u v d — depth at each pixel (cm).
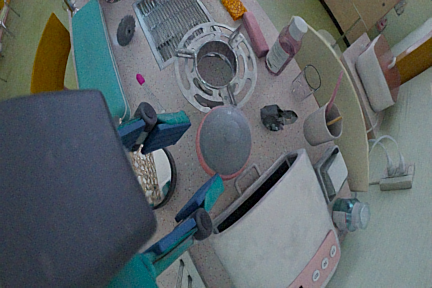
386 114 53.1
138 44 32.8
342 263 29.2
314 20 138.9
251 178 32.6
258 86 35.3
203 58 34.2
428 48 24.1
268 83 35.8
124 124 8.2
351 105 37.1
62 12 102.5
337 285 25.9
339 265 29.5
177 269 25.9
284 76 36.7
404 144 31.4
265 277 21.7
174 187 29.4
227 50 29.9
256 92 35.0
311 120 32.3
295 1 138.2
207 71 34.1
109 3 33.1
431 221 10.5
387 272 16.4
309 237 23.1
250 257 22.0
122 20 27.2
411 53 37.6
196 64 30.1
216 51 31.4
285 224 22.8
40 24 96.4
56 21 27.1
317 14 141.7
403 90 47.2
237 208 30.0
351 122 38.3
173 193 30.3
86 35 25.7
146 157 26.9
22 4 90.7
